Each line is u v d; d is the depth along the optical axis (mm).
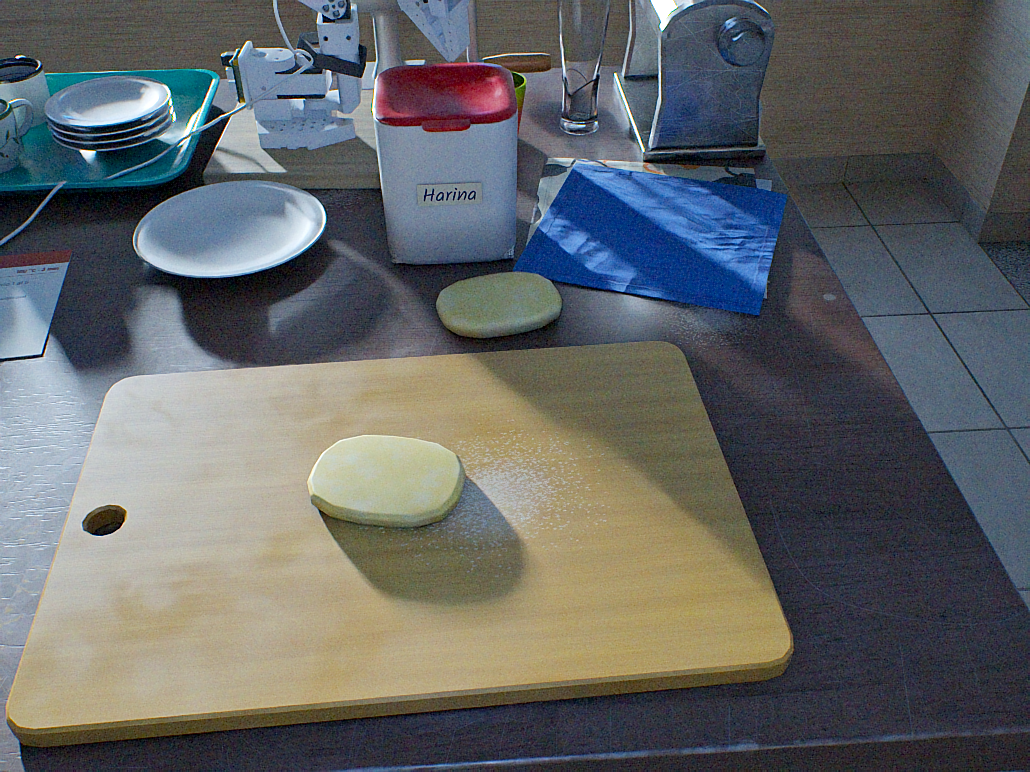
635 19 1068
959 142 2668
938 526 613
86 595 559
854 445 669
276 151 968
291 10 2460
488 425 665
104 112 998
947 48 2628
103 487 624
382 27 1077
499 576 567
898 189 2814
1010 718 512
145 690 512
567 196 924
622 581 563
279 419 671
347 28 920
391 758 498
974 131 2589
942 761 520
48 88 1049
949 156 2725
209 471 634
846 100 2700
